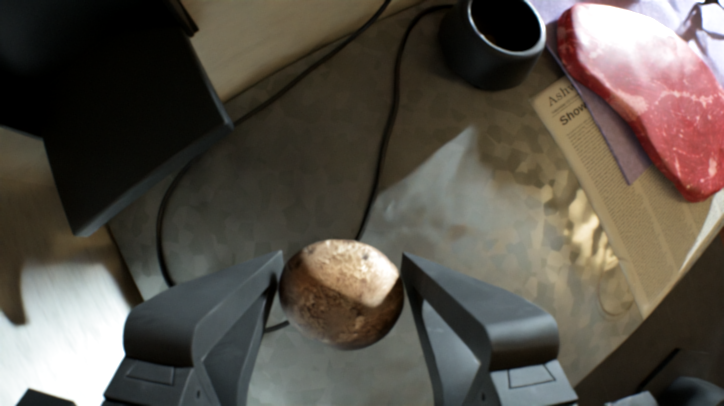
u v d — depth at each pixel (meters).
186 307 0.076
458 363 0.102
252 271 0.110
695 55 0.253
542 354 0.069
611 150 0.257
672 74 0.246
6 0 0.079
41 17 0.096
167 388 0.060
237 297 0.093
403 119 0.253
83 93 0.126
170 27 0.130
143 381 0.060
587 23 0.246
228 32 0.195
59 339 0.148
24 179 0.174
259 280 0.113
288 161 0.248
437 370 0.100
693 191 0.236
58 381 0.132
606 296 0.248
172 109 0.127
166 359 0.065
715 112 0.244
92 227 0.127
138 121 0.126
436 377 0.101
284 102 0.251
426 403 0.237
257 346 0.112
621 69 0.242
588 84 0.248
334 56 0.256
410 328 0.241
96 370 0.163
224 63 0.224
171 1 0.116
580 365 0.243
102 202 0.123
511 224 0.250
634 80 0.242
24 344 0.123
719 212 0.260
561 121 0.258
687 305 0.341
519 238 0.249
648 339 0.336
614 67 0.242
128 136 0.126
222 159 0.246
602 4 0.269
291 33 0.237
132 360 0.064
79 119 0.125
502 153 0.254
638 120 0.241
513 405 0.059
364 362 0.238
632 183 0.257
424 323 0.115
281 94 0.249
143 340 0.065
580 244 0.251
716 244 0.350
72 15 0.106
